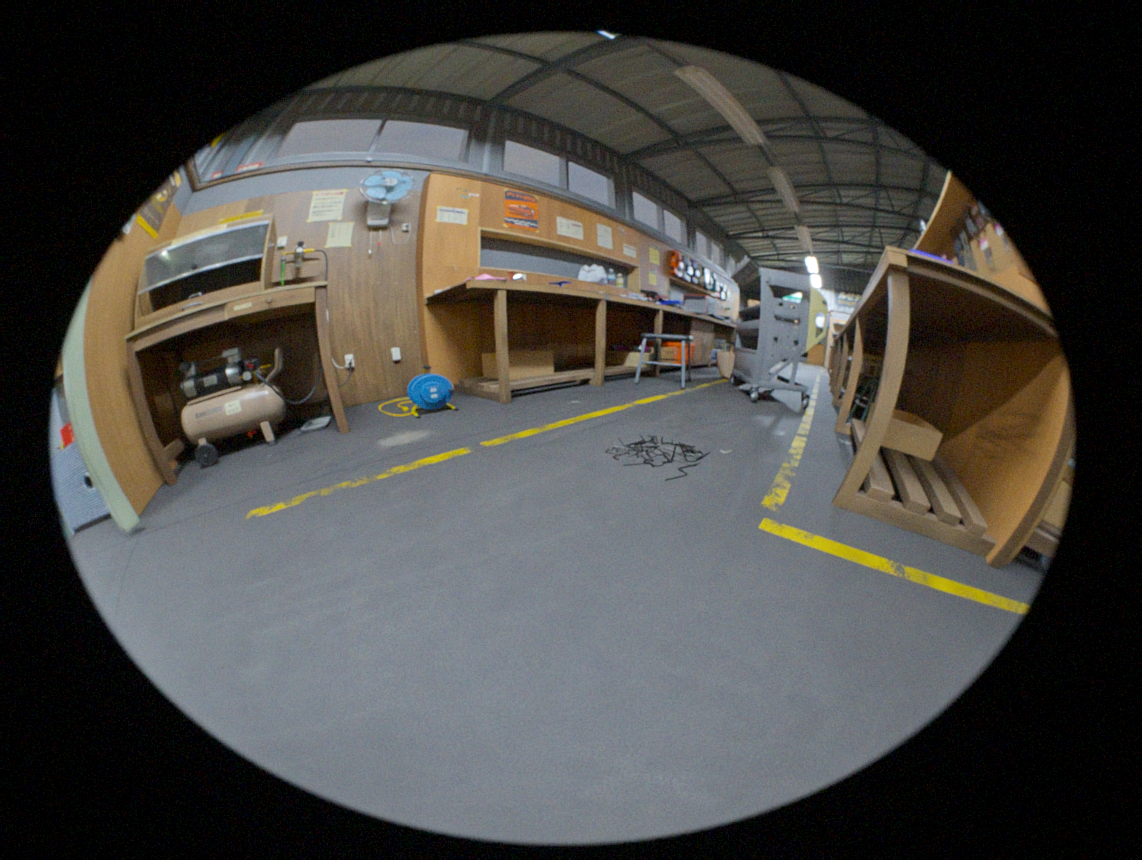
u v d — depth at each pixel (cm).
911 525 38.1
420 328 167.2
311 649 21.9
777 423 120.9
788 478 70.8
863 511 49.0
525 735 15.6
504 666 26.2
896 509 41.7
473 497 66.4
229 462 77.6
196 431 65.8
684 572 42.6
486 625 33.0
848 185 113.6
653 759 10.8
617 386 198.0
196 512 43.5
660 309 214.9
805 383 270.0
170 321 36.3
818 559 39.6
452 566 44.5
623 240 237.0
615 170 199.9
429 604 35.7
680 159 186.5
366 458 86.3
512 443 98.9
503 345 137.3
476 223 145.7
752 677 20.6
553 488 70.7
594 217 202.4
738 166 175.6
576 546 50.5
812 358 792.6
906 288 26.1
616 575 43.1
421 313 159.7
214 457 73.6
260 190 45.0
